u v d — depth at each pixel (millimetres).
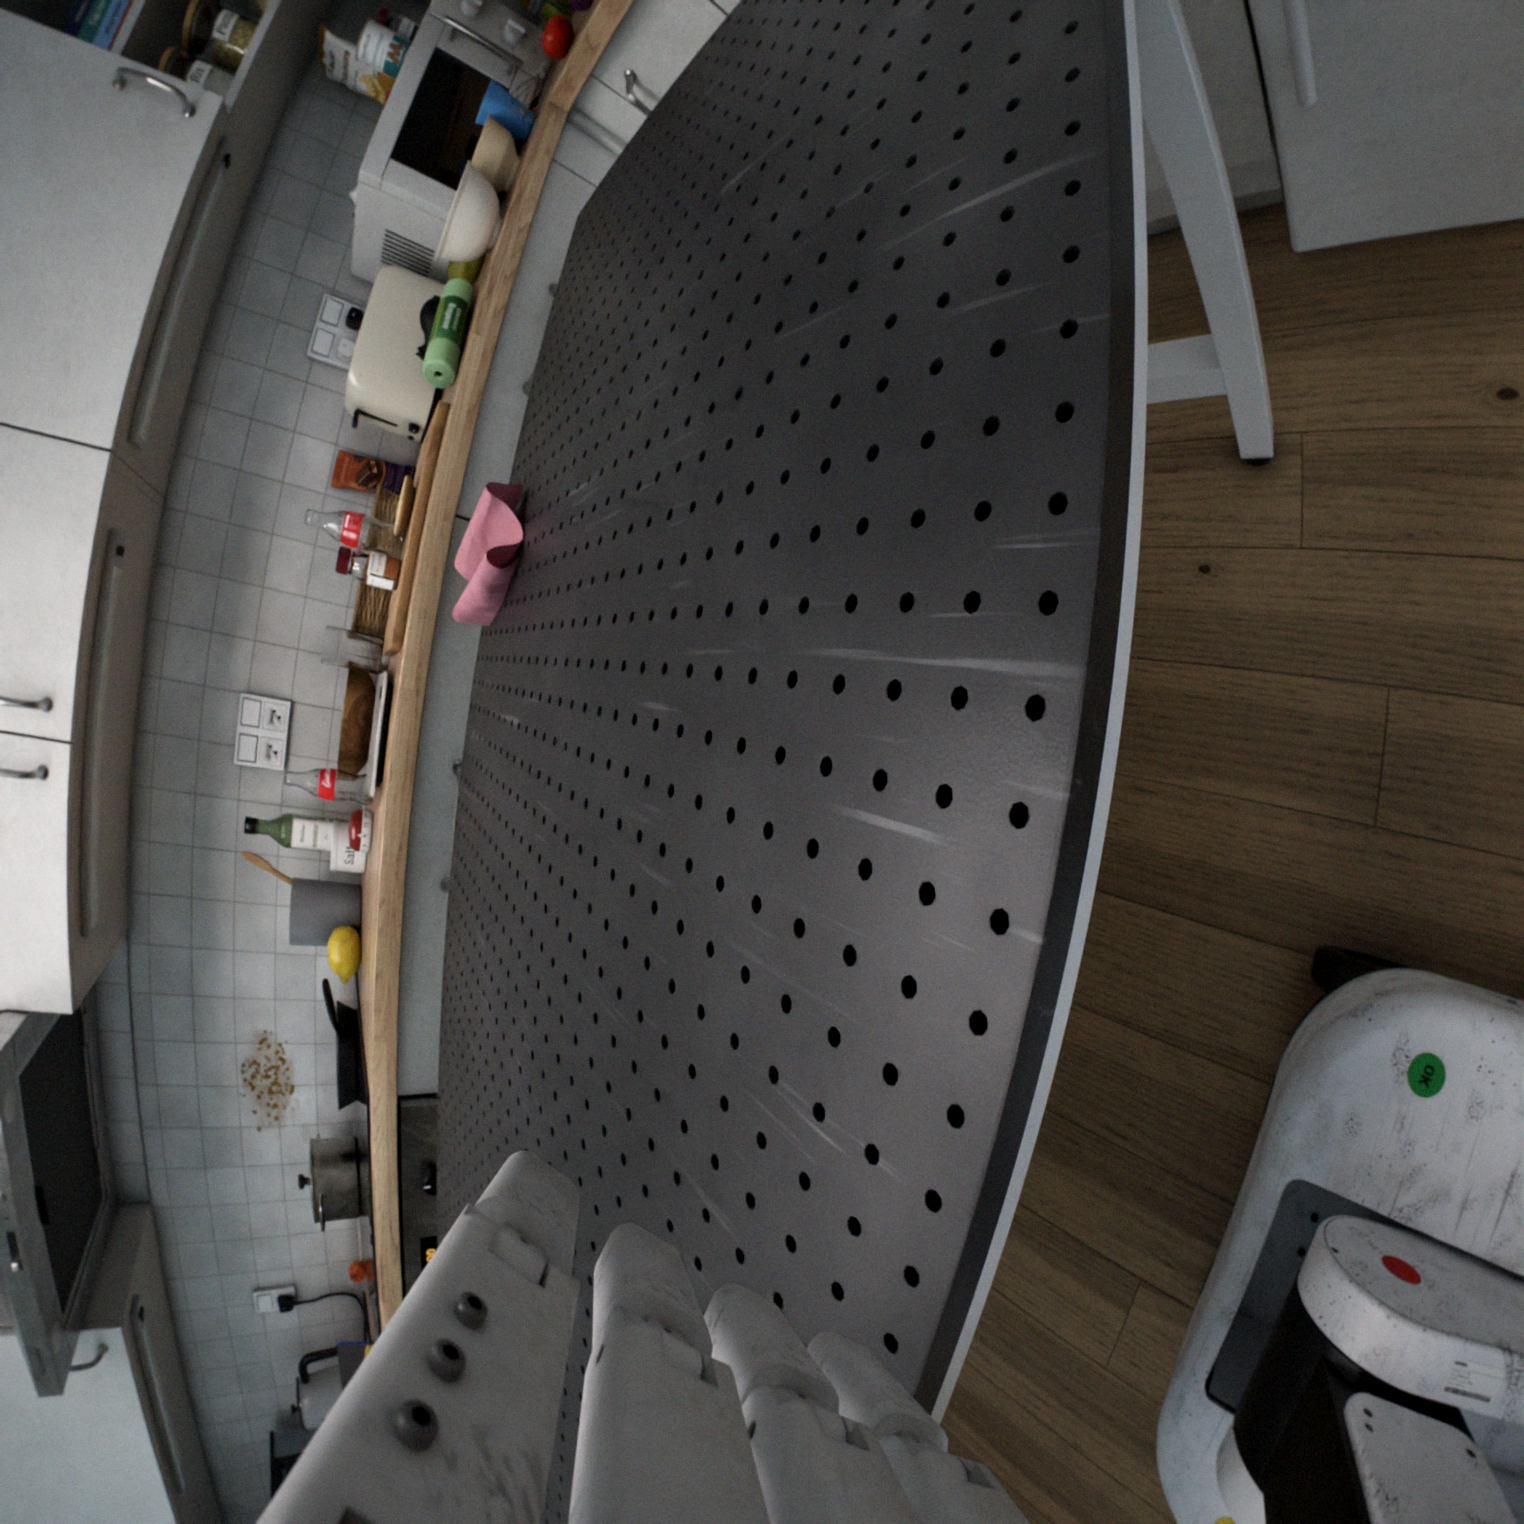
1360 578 576
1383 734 549
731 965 241
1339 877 580
